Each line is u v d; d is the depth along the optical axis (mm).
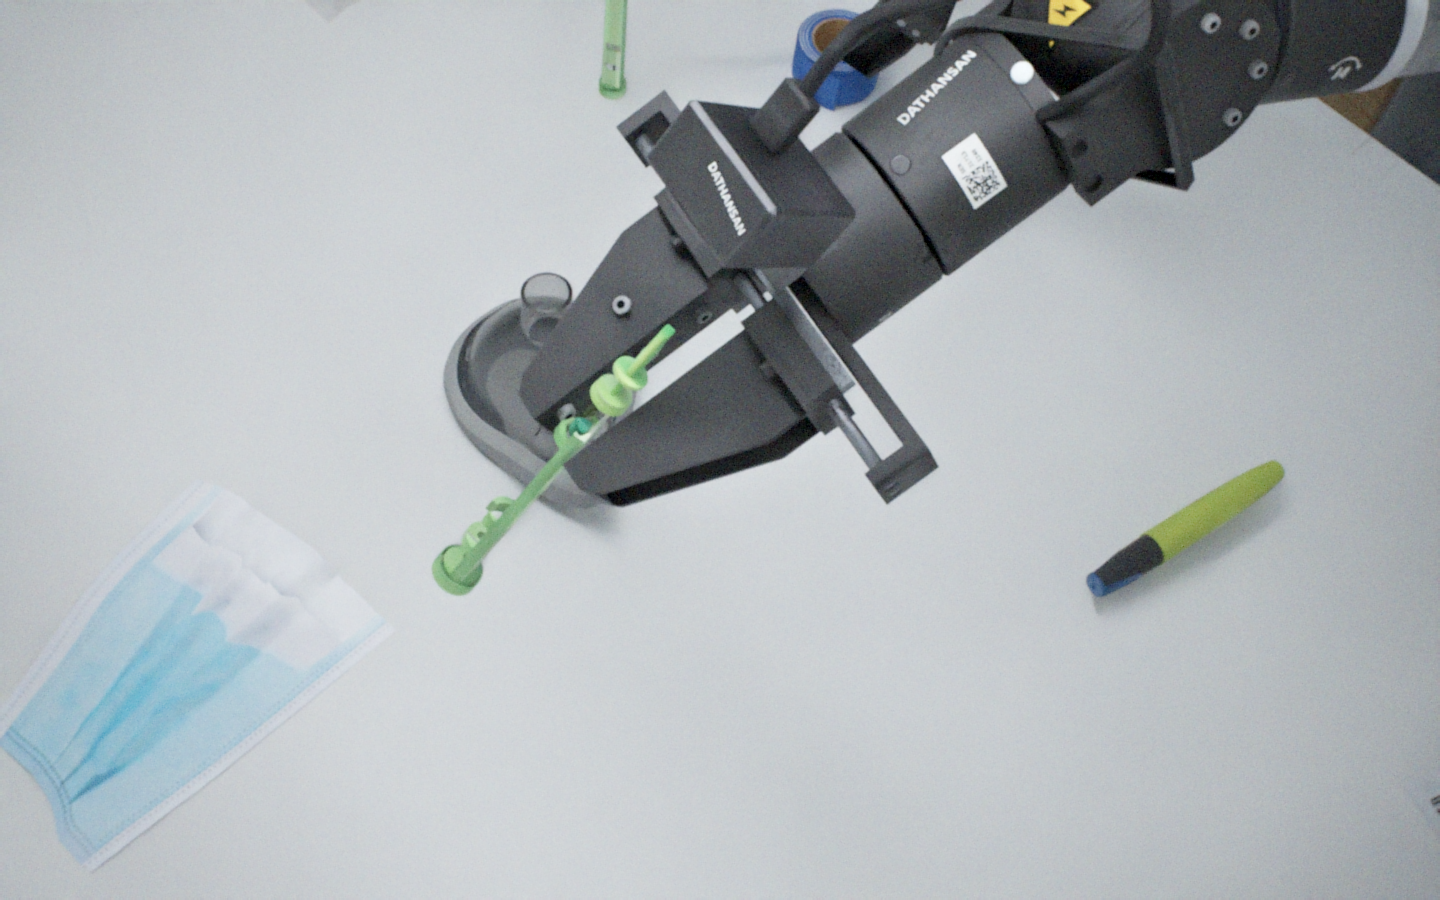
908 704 833
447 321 936
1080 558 886
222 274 941
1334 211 1031
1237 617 874
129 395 894
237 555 842
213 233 956
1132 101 484
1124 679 850
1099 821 808
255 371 908
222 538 844
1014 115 490
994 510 897
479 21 1061
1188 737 835
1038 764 822
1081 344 961
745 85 1049
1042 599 871
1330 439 939
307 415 896
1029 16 512
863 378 499
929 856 793
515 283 954
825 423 520
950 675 844
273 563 845
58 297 924
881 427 920
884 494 501
